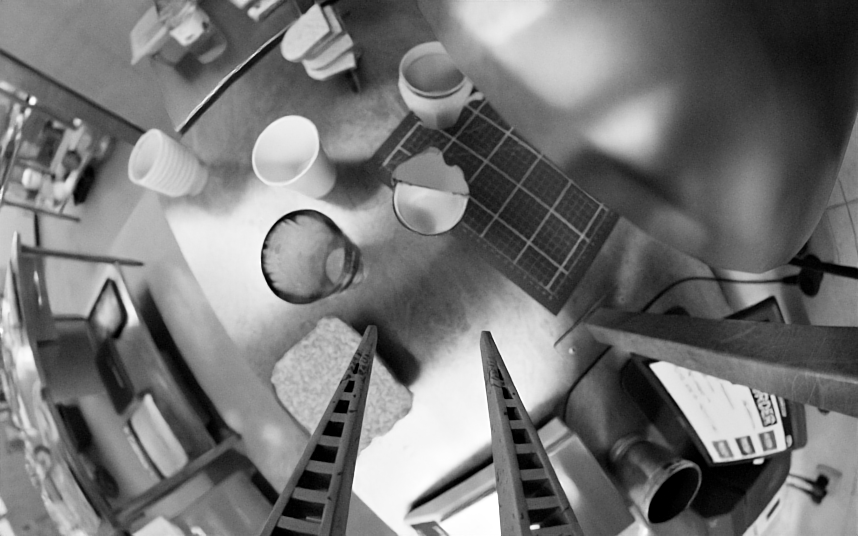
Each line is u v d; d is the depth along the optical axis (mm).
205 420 1261
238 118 415
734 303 336
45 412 426
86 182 1445
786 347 84
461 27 53
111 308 1161
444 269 375
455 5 52
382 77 399
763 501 175
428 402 366
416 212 368
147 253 1409
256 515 1011
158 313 1378
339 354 323
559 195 367
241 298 394
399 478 362
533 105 52
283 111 408
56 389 888
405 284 378
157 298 1384
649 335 220
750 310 167
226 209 405
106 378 992
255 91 416
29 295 555
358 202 389
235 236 401
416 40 400
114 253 1440
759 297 276
